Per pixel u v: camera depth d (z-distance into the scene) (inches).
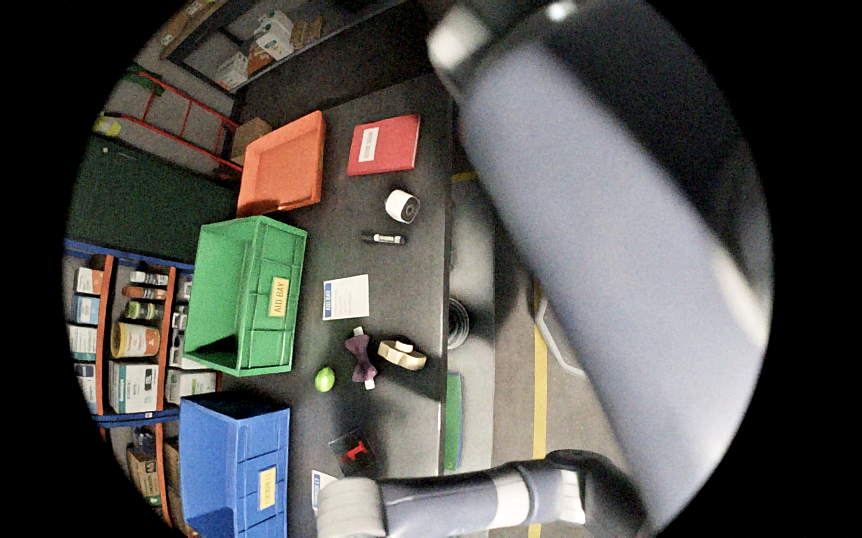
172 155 92.41
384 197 31.55
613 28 4.16
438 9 77.63
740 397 2.83
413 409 26.29
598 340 3.98
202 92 100.57
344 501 11.10
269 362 31.03
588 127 4.16
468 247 52.07
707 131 3.42
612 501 10.98
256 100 111.30
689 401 3.14
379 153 32.03
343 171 34.86
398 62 80.43
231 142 104.94
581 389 49.26
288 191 38.53
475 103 5.24
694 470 2.98
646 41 3.91
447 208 28.68
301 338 33.53
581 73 4.31
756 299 2.80
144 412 66.64
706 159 3.40
